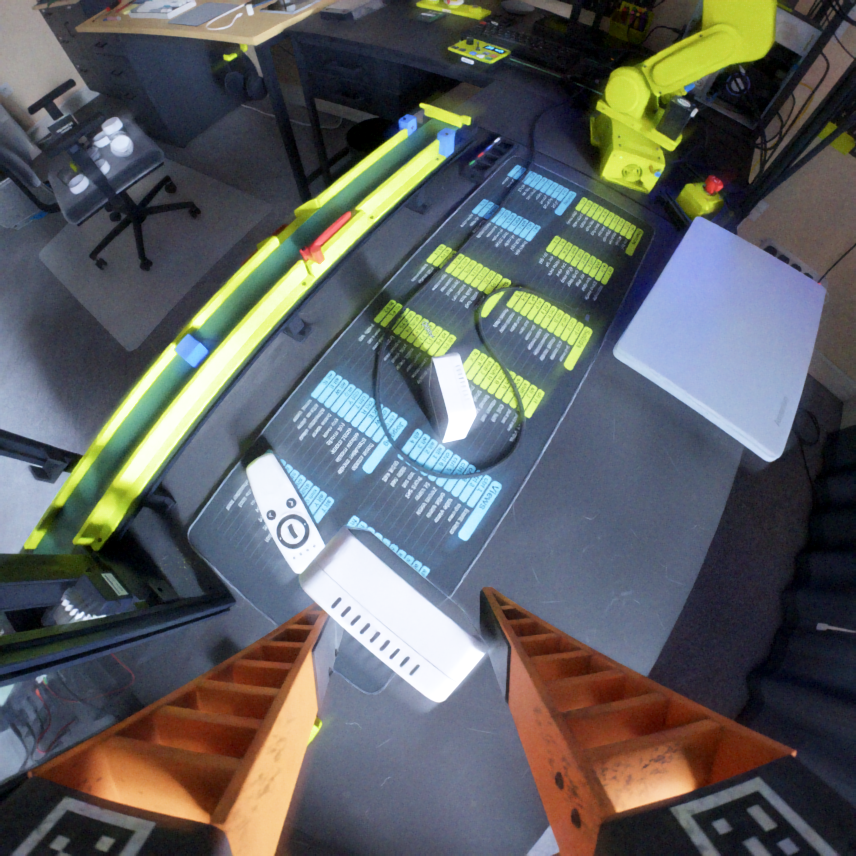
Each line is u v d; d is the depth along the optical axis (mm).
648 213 570
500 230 543
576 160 611
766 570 1049
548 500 422
